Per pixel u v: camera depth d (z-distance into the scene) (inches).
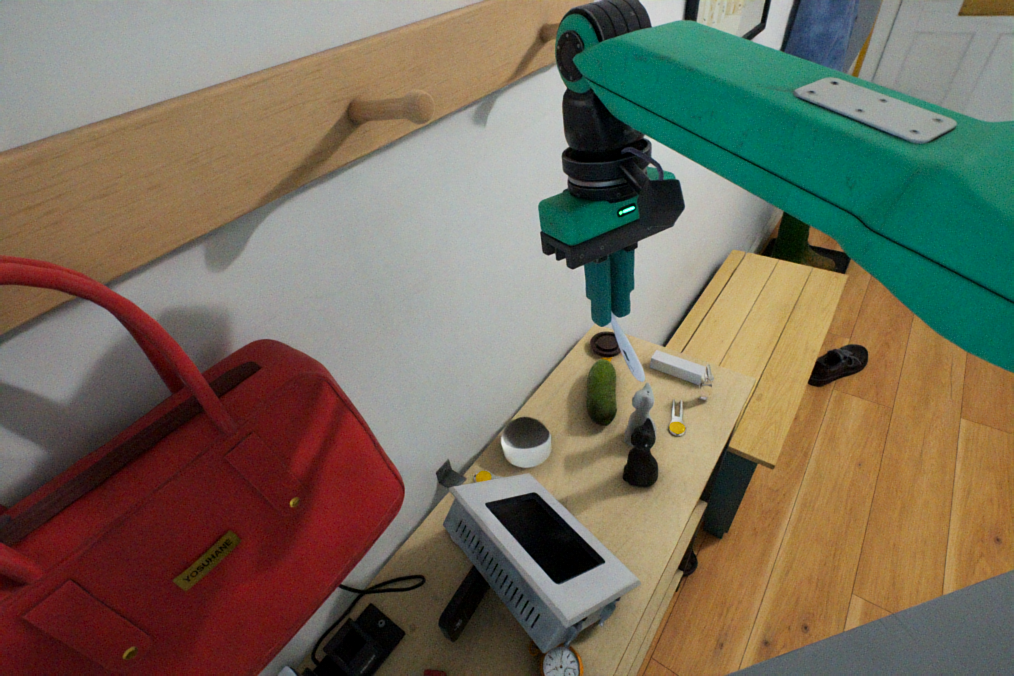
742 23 45.63
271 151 14.26
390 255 20.37
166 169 12.30
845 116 8.78
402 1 16.80
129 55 11.53
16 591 9.72
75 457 13.50
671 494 27.99
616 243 16.09
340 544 15.66
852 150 8.35
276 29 13.90
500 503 24.74
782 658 20.89
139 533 10.97
